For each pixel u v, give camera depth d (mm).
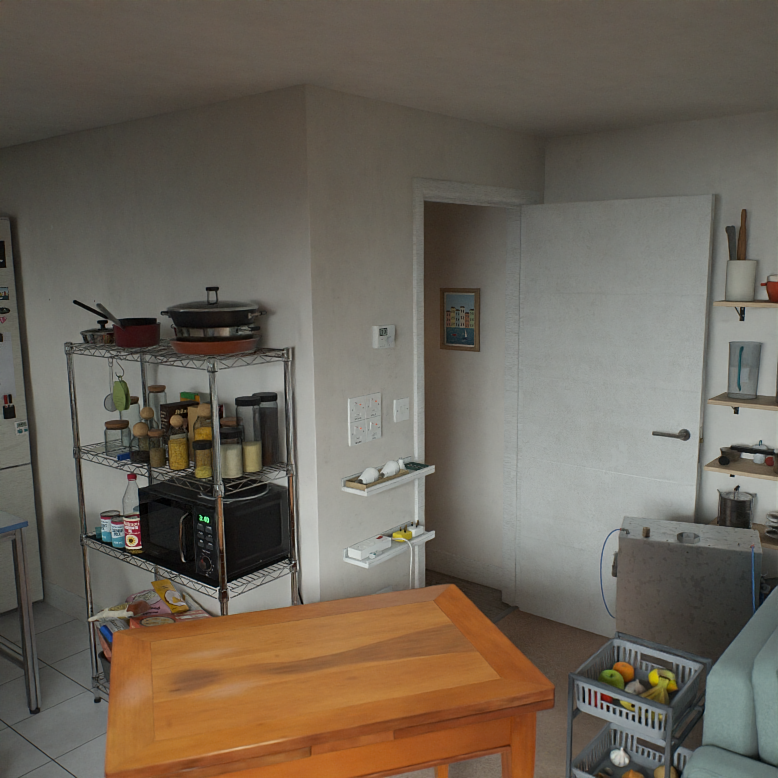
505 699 1864
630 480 3549
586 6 1806
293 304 2725
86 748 2941
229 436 2580
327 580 2868
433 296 4328
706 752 1906
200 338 2581
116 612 3114
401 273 3029
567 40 2087
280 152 2664
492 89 2682
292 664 2027
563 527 3800
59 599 4108
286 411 2734
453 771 2781
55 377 3846
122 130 3218
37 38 2004
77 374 3709
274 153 2683
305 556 2865
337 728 1747
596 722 3062
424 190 3064
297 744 1721
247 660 2050
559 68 2396
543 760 2835
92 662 3211
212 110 2853
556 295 3655
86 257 3521
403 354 3087
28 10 1782
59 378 3822
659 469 3456
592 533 3706
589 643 3688
